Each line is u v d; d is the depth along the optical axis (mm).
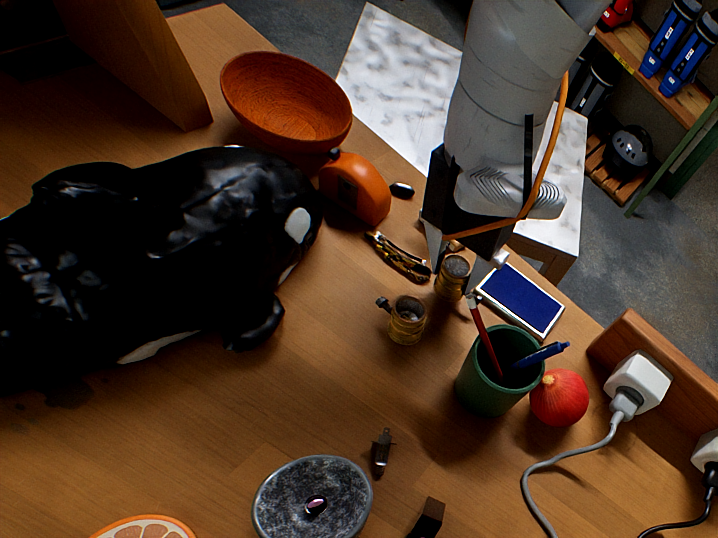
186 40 495
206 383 404
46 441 345
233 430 402
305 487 330
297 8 1694
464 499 476
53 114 415
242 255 384
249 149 406
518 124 324
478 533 472
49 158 403
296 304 461
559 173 876
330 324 470
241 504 388
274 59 484
